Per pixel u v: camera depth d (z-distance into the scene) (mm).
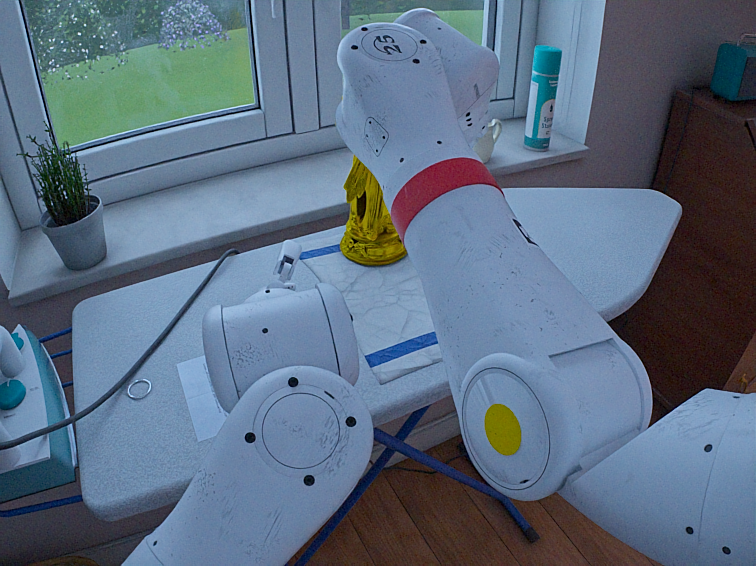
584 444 242
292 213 837
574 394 245
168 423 519
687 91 1123
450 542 1253
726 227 1121
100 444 491
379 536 1274
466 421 296
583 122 1081
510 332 267
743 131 993
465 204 321
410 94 363
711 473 166
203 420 523
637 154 1222
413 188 340
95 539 1080
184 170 924
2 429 399
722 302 1188
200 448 494
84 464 469
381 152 369
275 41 870
